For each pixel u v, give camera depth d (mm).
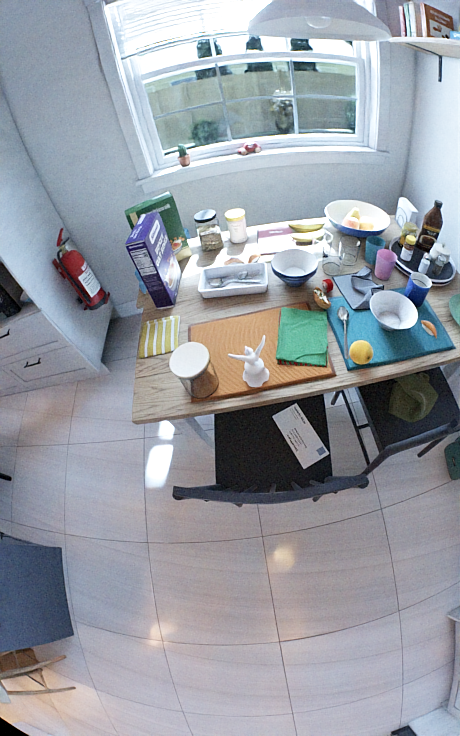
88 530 1160
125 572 1027
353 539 1036
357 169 1260
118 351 1837
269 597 929
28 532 1126
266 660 714
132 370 1727
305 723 373
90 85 646
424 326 736
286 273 897
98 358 1591
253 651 754
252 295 903
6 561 654
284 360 738
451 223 1044
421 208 1251
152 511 1220
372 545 1000
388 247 984
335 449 1299
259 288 878
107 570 1029
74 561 1046
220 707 505
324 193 1401
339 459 1268
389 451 799
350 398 1441
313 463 860
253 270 951
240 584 981
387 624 732
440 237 1176
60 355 1372
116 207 1285
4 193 726
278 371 730
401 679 465
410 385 938
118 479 1328
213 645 785
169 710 460
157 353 813
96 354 1573
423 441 589
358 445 1291
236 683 626
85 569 1023
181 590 975
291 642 768
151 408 717
